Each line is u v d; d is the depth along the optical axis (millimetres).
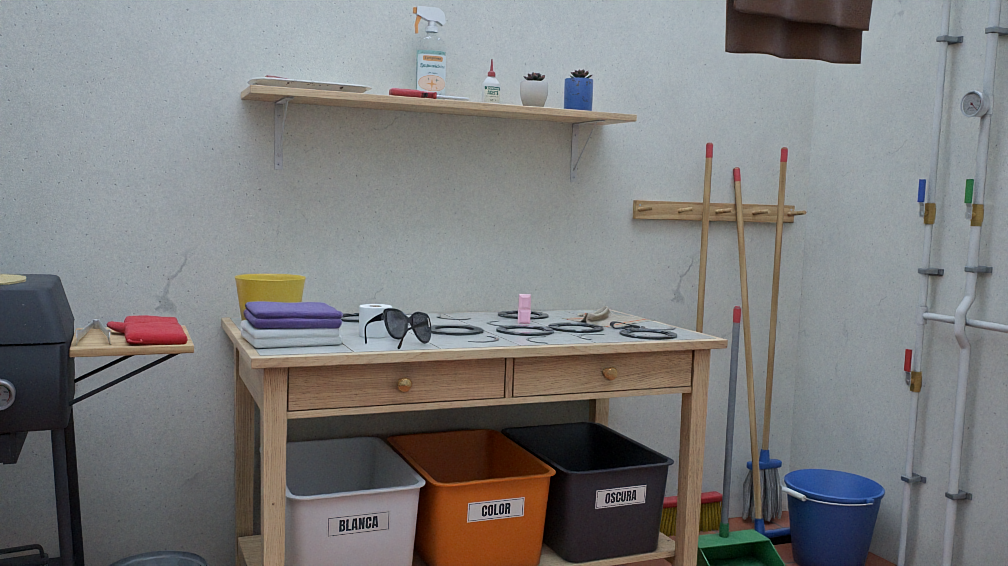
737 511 3202
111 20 2252
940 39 2581
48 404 1835
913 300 2752
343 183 2524
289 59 2430
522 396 2166
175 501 2439
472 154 2665
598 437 2758
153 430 2396
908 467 2710
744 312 2982
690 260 3009
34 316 1819
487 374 2116
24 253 2232
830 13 1928
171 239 2362
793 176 3139
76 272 2282
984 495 2532
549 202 2781
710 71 2959
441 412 2715
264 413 1916
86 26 2231
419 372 2049
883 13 2849
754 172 3072
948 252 2634
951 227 2624
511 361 2137
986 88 2448
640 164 2893
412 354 2000
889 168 2833
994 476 2502
